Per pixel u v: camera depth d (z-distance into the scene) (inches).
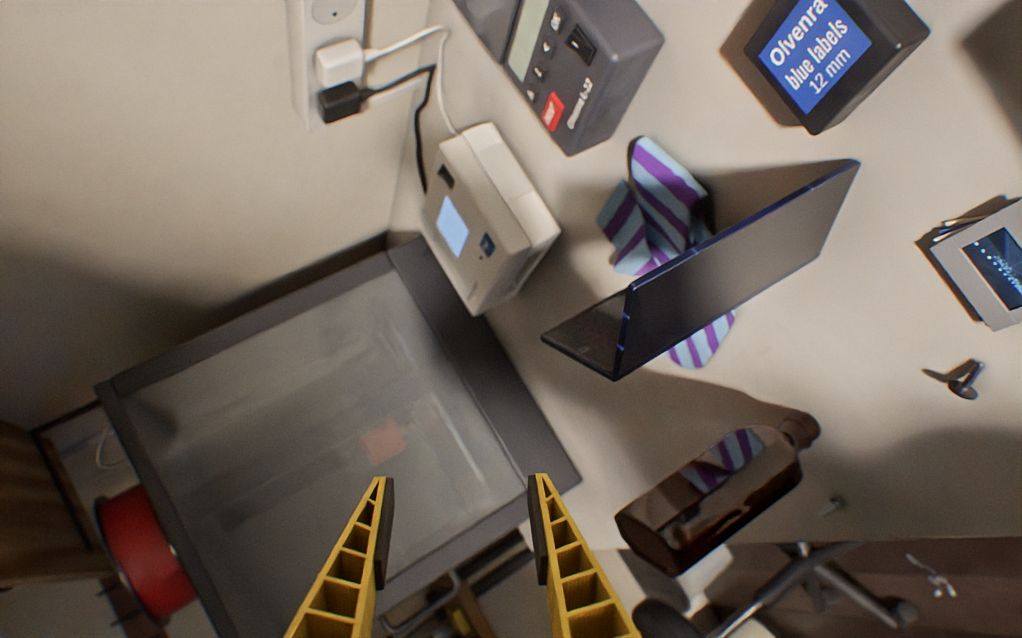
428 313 37.25
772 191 17.01
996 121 12.08
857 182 14.90
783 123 15.83
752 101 16.28
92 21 20.03
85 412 46.01
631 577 103.43
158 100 24.24
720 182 18.37
